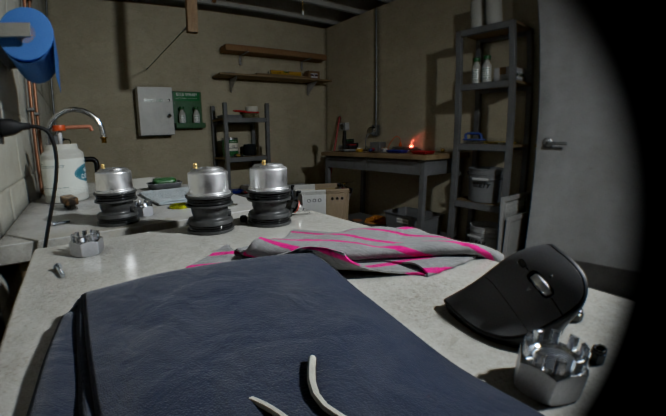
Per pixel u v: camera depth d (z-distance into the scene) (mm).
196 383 181
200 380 183
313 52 3939
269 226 643
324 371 183
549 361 211
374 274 411
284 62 3776
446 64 2721
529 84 2119
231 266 340
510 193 2414
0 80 783
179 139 3354
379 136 3487
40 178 1281
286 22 3705
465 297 299
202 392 173
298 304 265
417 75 2988
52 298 369
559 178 1894
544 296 246
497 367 228
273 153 3901
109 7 2841
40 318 324
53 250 546
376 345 212
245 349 211
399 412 150
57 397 188
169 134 3162
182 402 167
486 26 2087
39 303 357
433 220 2721
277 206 648
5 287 625
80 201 1028
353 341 214
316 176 4259
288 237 559
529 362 196
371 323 241
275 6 3407
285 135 3940
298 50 3837
